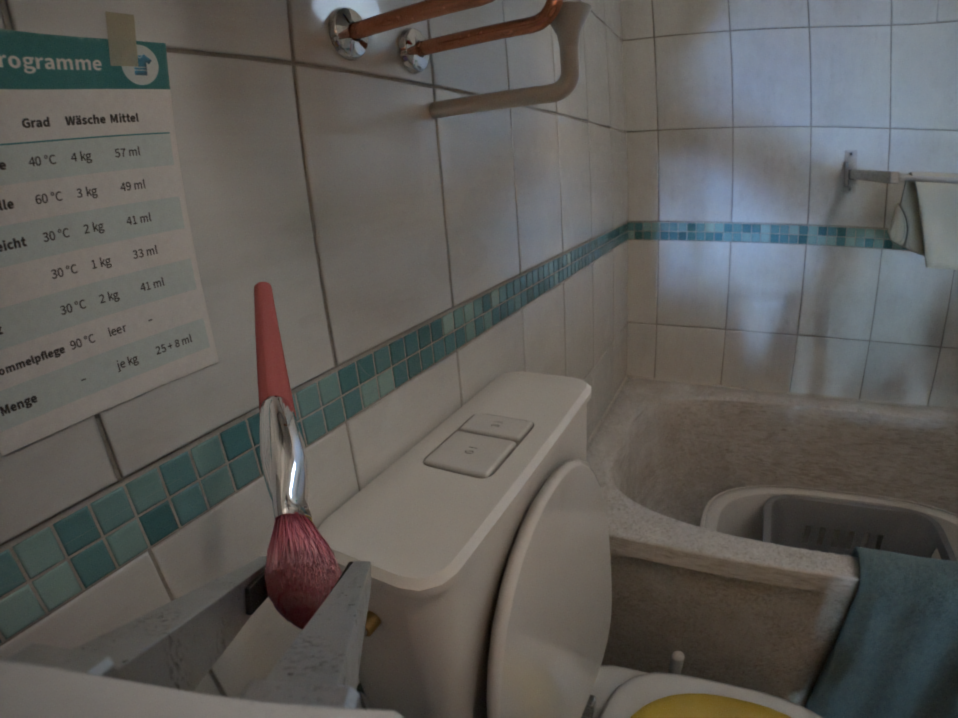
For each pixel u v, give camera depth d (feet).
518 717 1.454
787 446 4.329
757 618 2.651
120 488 0.882
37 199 0.701
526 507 1.623
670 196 4.413
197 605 0.394
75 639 0.777
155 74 0.856
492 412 1.970
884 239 3.643
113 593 0.858
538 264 2.723
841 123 3.536
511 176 2.338
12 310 0.684
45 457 0.747
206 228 1.021
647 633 3.069
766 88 3.734
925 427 3.679
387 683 1.389
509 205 2.344
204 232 1.018
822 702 2.503
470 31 1.452
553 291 2.971
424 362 1.827
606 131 3.785
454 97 1.841
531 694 1.543
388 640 1.288
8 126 0.639
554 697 1.747
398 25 1.224
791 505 3.974
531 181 2.551
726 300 4.462
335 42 1.262
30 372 0.717
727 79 3.858
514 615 1.409
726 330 4.543
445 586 1.160
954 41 2.925
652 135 4.312
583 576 1.998
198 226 1.003
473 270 2.091
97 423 0.842
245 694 0.241
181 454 1.009
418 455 1.698
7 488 0.685
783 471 4.397
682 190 4.346
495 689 1.328
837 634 2.428
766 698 2.152
